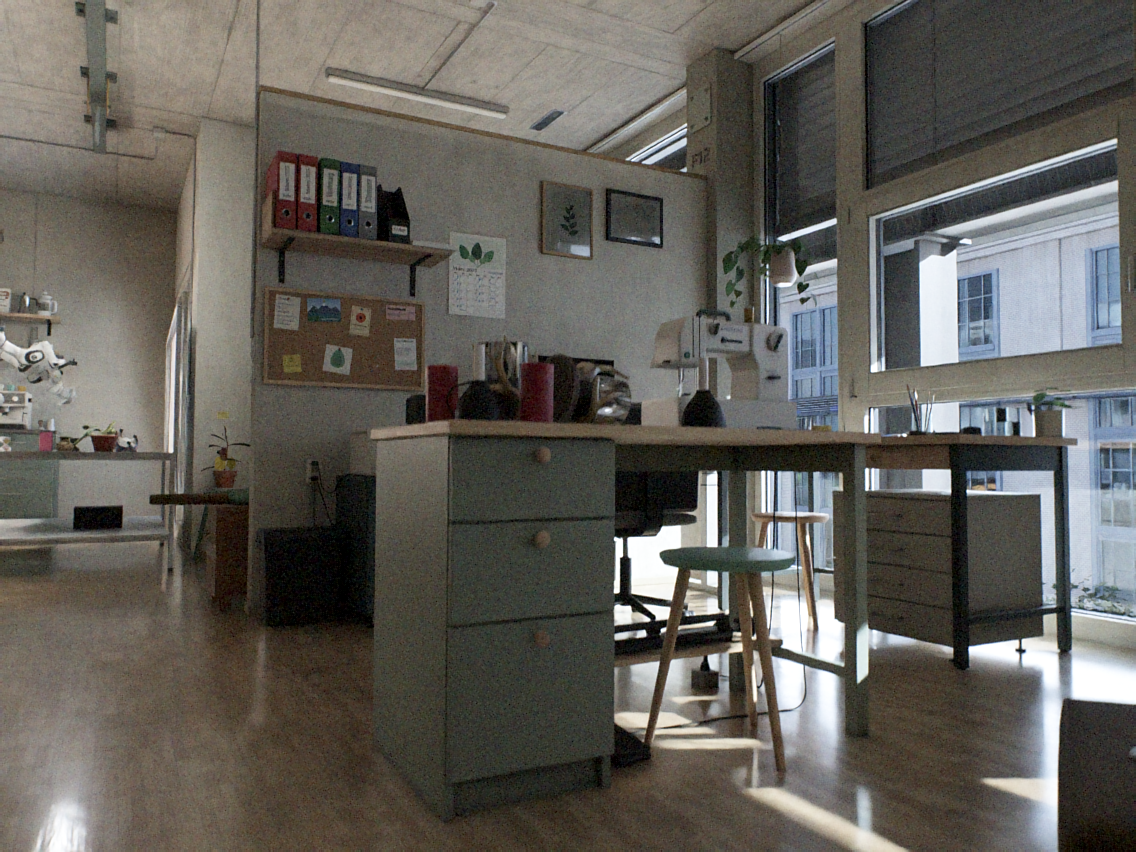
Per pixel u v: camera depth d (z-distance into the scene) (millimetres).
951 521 2770
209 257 5886
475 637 1581
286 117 3790
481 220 4224
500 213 4275
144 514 7890
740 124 4929
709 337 2141
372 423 3925
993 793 1709
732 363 2279
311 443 3790
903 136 4207
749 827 1544
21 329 7481
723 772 1818
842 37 4374
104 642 3085
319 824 1548
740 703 2341
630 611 3780
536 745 1632
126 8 4482
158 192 7552
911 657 2907
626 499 3253
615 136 6103
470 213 4197
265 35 4758
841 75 4373
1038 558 3005
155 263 8011
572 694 1673
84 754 1910
